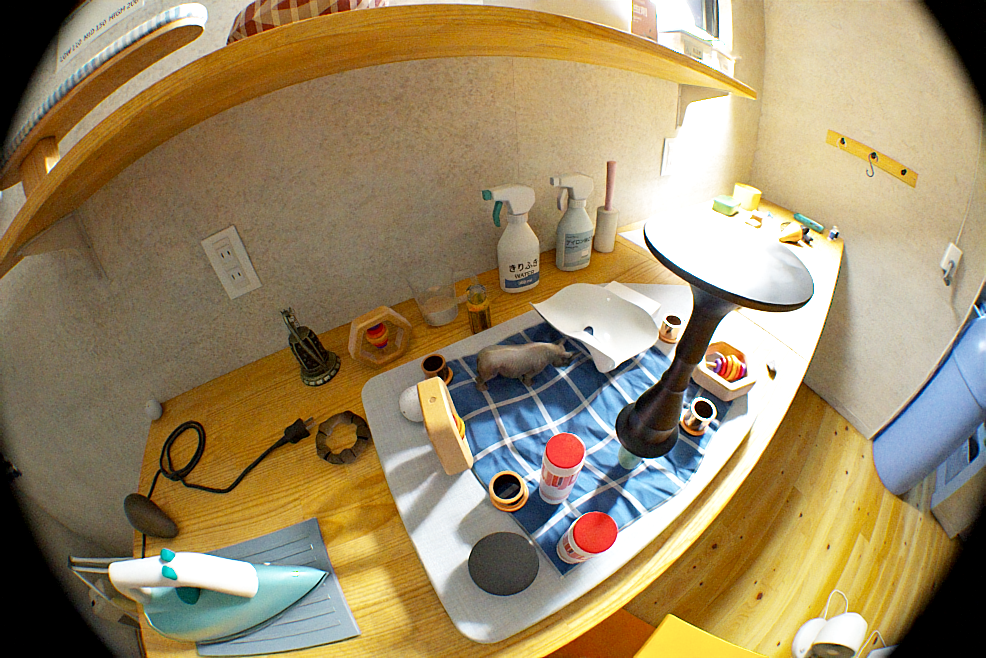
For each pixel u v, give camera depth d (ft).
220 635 0.286
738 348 1.128
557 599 0.581
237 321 1.378
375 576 0.702
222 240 1.121
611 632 1.784
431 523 0.792
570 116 1.796
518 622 0.532
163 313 1.054
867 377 2.537
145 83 0.460
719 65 1.539
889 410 2.051
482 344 1.429
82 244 0.516
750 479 2.860
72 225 0.420
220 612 0.323
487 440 1.031
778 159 3.208
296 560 0.684
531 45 1.083
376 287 1.791
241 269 1.252
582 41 0.960
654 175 2.543
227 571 0.390
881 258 2.060
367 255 1.654
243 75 0.538
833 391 3.231
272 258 1.349
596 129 1.953
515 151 1.764
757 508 2.504
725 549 2.239
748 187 3.227
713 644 0.457
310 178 1.261
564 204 2.196
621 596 0.616
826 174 2.545
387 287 1.832
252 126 0.957
